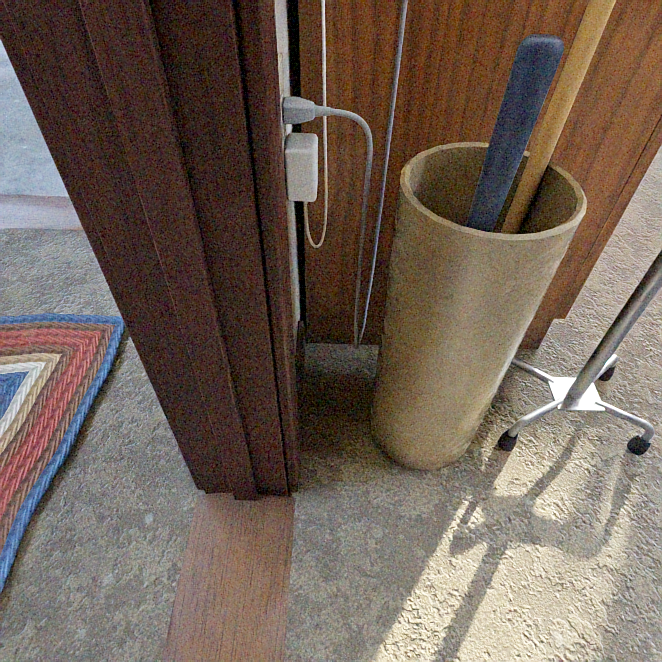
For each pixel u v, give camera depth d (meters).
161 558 0.612
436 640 0.556
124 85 0.255
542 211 0.493
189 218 0.317
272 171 0.309
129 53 0.244
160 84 0.255
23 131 1.409
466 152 0.498
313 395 0.787
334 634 0.558
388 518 0.651
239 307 0.393
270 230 0.343
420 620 0.569
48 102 0.274
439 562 0.614
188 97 0.270
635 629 0.567
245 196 0.316
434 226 0.406
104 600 0.578
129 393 0.783
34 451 0.702
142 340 0.436
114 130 0.285
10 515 0.637
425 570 0.607
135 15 0.231
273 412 0.509
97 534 0.630
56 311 0.908
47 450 0.703
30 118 1.468
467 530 0.642
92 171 0.305
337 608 0.577
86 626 0.559
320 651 0.547
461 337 0.478
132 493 0.669
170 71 0.260
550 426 0.755
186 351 0.436
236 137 0.286
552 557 0.621
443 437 0.625
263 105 0.278
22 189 1.195
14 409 0.753
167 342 0.428
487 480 0.691
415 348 0.519
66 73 0.262
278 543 0.621
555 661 0.544
